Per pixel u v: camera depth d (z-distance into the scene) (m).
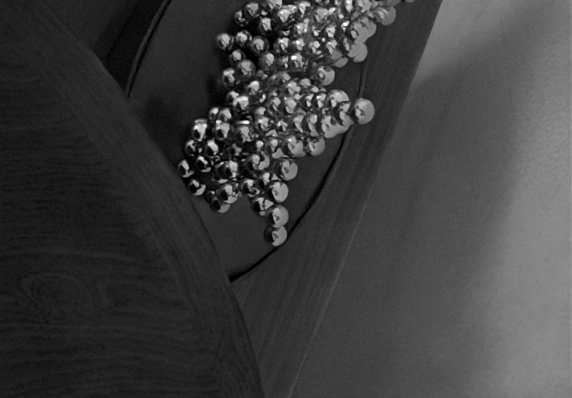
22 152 0.106
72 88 0.099
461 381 0.269
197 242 0.111
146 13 0.159
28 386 0.131
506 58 0.324
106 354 0.123
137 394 0.124
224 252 0.163
